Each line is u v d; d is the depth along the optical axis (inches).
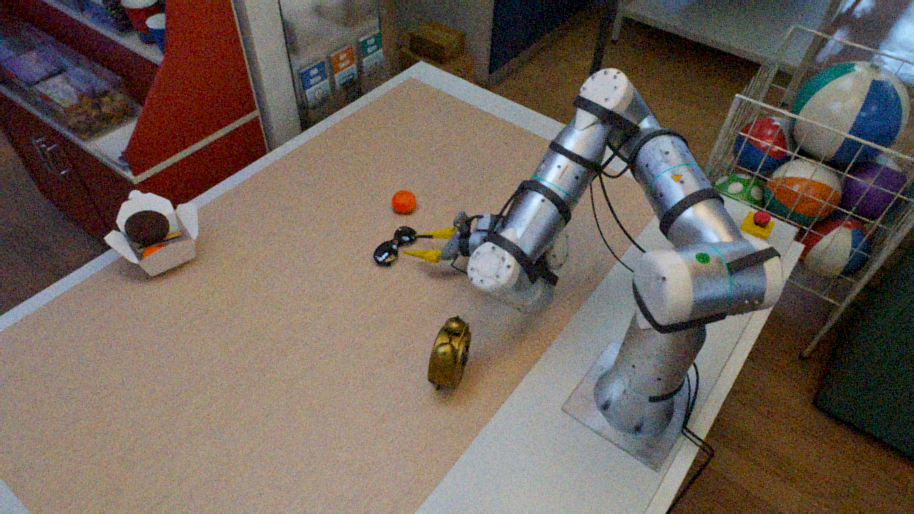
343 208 62.82
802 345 89.13
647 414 45.28
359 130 71.97
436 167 67.92
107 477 43.15
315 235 60.05
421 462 44.84
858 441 79.11
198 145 70.25
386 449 45.41
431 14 130.18
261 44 68.46
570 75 137.17
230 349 50.75
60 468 43.45
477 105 76.57
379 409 47.60
